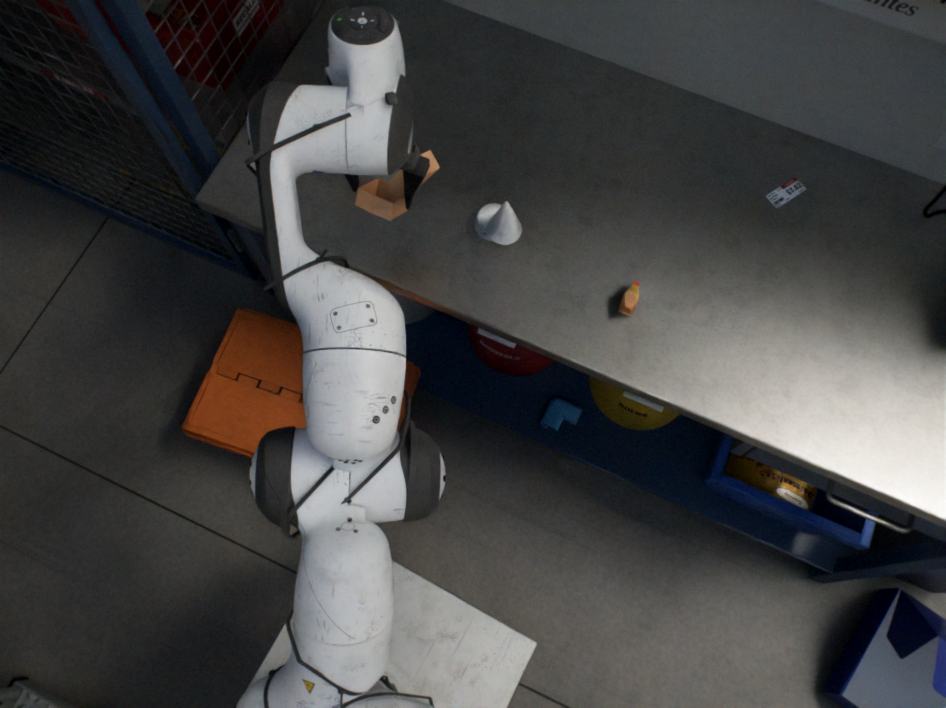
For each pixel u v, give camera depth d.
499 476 2.141
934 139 1.333
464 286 1.349
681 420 2.039
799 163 1.430
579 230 1.385
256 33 1.913
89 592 2.042
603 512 2.108
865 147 1.416
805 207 1.399
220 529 2.095
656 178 1.420
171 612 2.025
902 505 1.235
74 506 2.116
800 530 1.942
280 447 0.854
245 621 2.017
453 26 1.535
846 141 1.423
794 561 2.065
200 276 2.344
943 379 1.291
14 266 2.356
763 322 1.326
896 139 1.369
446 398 2.060
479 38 1.525
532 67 1.502
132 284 2.335
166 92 1.495
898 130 1.350
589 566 2.061
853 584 2.045
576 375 2.080
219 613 2.024
